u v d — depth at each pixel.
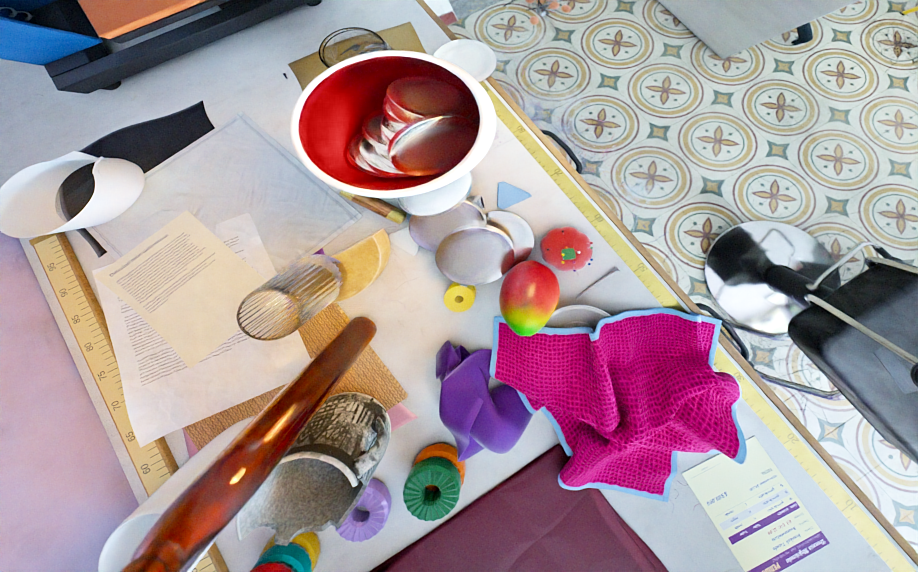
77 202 0.380
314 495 0.284
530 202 0.380
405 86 0.300
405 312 0.352
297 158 0.393
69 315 0.346
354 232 0.372
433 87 0.322
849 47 1.367
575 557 0.299
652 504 0.311
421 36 0.433
